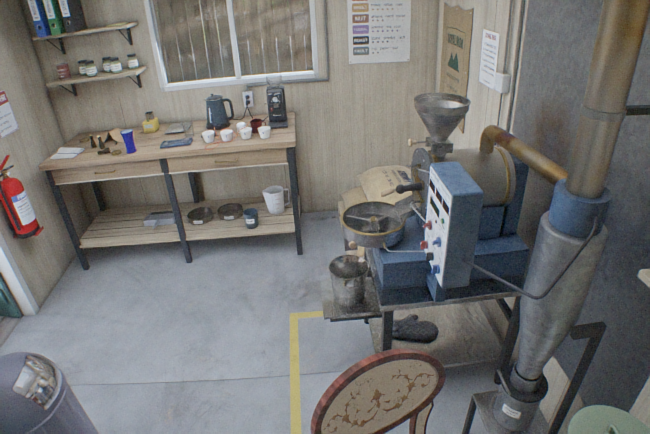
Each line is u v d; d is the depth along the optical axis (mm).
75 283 2957
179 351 2377
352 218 1908
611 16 839
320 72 3103
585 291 1147
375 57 3067
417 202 1722
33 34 2778
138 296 2814
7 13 2526
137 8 2769
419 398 1130
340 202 3566
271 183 3525
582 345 1559
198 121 3182
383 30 2976
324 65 3079
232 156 2733
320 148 3403
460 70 2623
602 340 1434
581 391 1568
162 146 2750
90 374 2230
